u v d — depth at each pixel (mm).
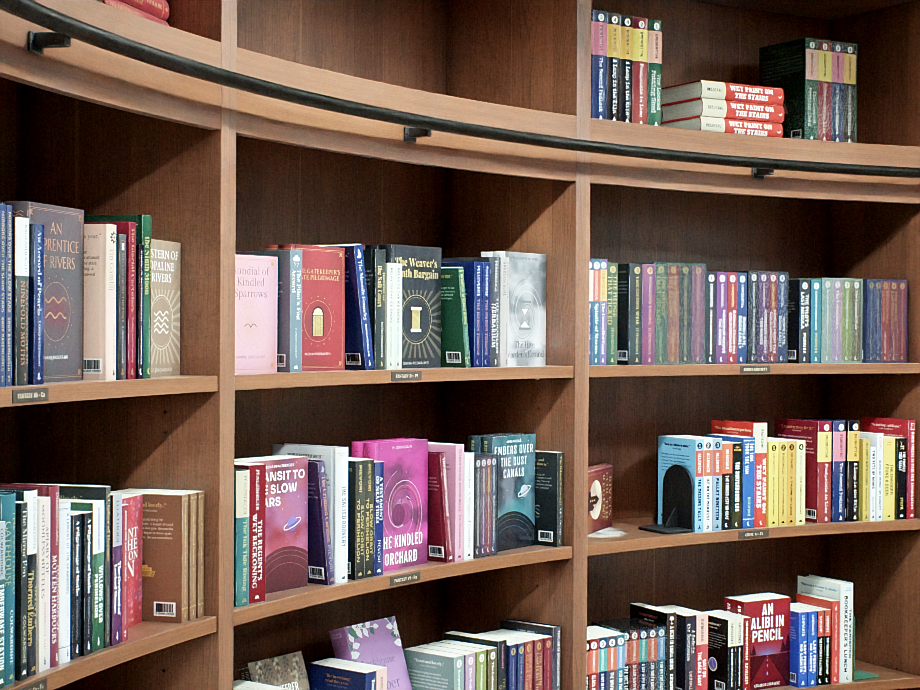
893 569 3964
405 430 3444
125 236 2304
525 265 3318
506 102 3445
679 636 3603
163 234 2530
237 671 3045
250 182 3059
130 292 2313
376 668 2954
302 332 2795
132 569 2426
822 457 3780
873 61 4026
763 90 3714
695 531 3597
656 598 3898
